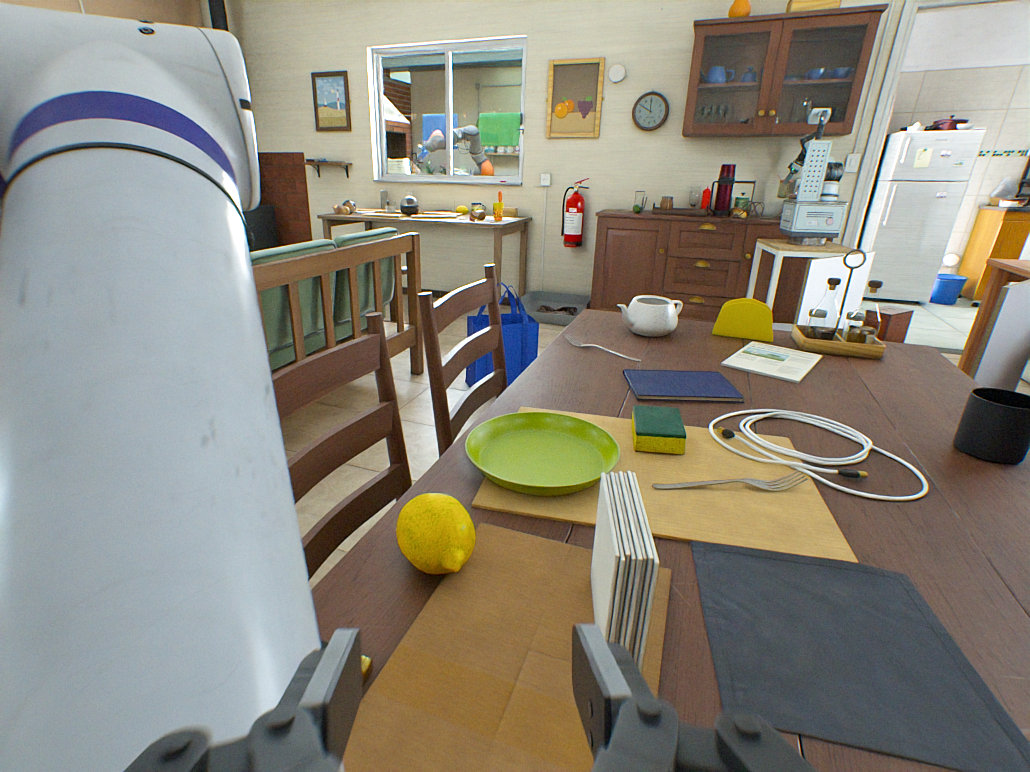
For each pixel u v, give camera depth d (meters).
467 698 0.410
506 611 0.492
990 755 0.382
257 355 0.261
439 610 0.492
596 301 3.988
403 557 0.565
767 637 0.472
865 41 3.071
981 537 0.609
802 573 0.547
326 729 0.119
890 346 1.279
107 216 0.243
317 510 1.894
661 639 0.465
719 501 0.661
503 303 4.745
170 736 0.105
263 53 4.799
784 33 3.190
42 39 0.303
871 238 4.999
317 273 2.183
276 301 2.054
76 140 0.267
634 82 3.805
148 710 0.149
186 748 0.103
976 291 4.889
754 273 3.333
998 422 0.749
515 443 0.781
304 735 0.107
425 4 4.149
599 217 3.779
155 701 0.151
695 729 0.116
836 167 2.865
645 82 3.780
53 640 0.153
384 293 2.836
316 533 0.787
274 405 0.262
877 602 0.512
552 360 1.150
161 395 0.204
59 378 0.197
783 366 1.117
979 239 4.992
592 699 0.133
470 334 2.870
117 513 0.174
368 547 0.579
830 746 0.385
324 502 1.940
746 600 0.512
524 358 2.829
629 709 0.115
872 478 0.723
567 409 0.918
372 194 4.869
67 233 0.234
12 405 0.194
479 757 0.369
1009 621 0.496
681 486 0.685
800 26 3.153
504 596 0.510
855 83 3.147
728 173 3.451
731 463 0.747
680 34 3.611
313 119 4.835
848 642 0.468
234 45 0.350
